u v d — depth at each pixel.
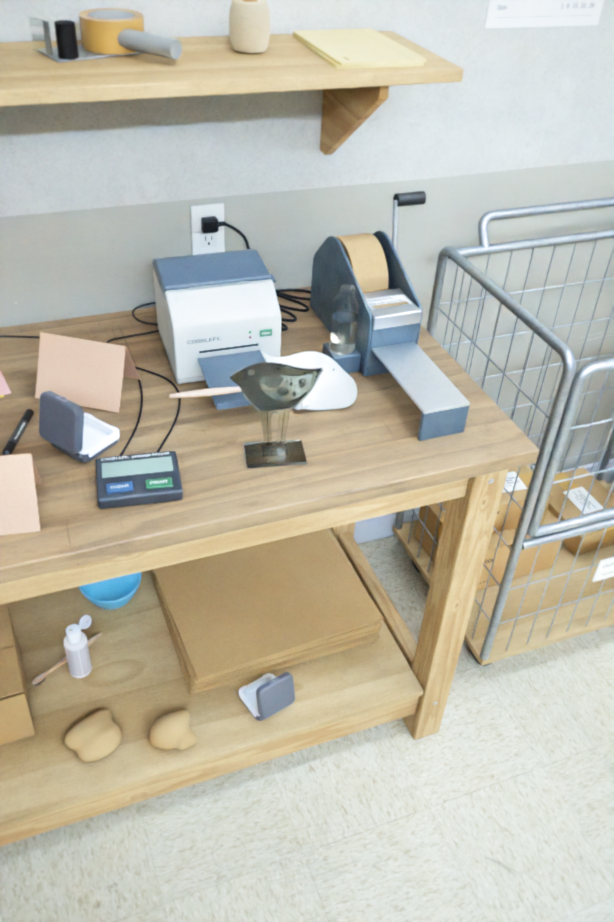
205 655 1.842
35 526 1.220
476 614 2.142
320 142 1.693
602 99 1.886
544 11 1.703
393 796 1.882
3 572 1.168
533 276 2.133
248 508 1.286
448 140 1.805
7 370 1.548
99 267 1.689
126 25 1.328
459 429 1.463
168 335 1.537
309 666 1.908
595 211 2.078
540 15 1.706
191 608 1.945
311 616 1.945
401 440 1.443
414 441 1.443
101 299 1.733
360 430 1.460
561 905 1.715
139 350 1.627
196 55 1.381
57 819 1.671
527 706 2.090
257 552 2.099
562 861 1.786
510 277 2.107
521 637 2.091
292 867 1.746
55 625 1.961
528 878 1.754
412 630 2.262
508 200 1.960
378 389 1.564
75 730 1.689
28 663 1.874
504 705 2.089
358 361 1.592
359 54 1.405
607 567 1.970
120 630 1.960
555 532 1.822
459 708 2.075
